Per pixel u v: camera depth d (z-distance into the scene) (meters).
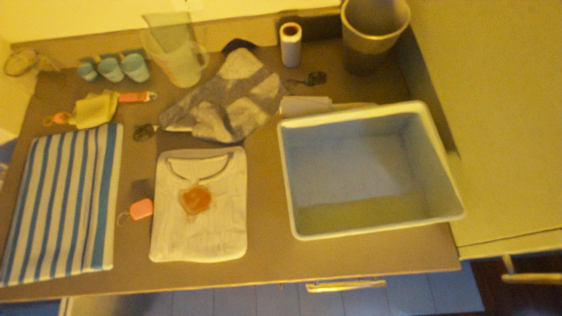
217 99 0.717
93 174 0.656
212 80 0.742
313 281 0.781
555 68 0.319
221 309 1.358
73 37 0.720
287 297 1.356
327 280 1.371
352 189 0.598
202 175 0.628
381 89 0.693
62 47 0.733
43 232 0.613
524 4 0.350
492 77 0.414
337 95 0.697
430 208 0.562
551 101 0.327
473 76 0.455
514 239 0.404
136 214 0.611
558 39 0.312
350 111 0.551
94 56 0.768
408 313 1.293
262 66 0.742
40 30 0.703
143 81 0.762
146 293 1.412
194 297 1.388
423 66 0.609
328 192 0.600
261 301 1.358
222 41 0.750
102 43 0.730
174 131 0.693
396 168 0.609
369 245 0.556
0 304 1.006
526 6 0.348
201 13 0.689
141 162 0.667
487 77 0.424
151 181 0.646
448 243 0.547
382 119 0.586
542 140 0.343
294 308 1.335
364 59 0.643
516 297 1.283
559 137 0.321
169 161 0.640
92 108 0.715
